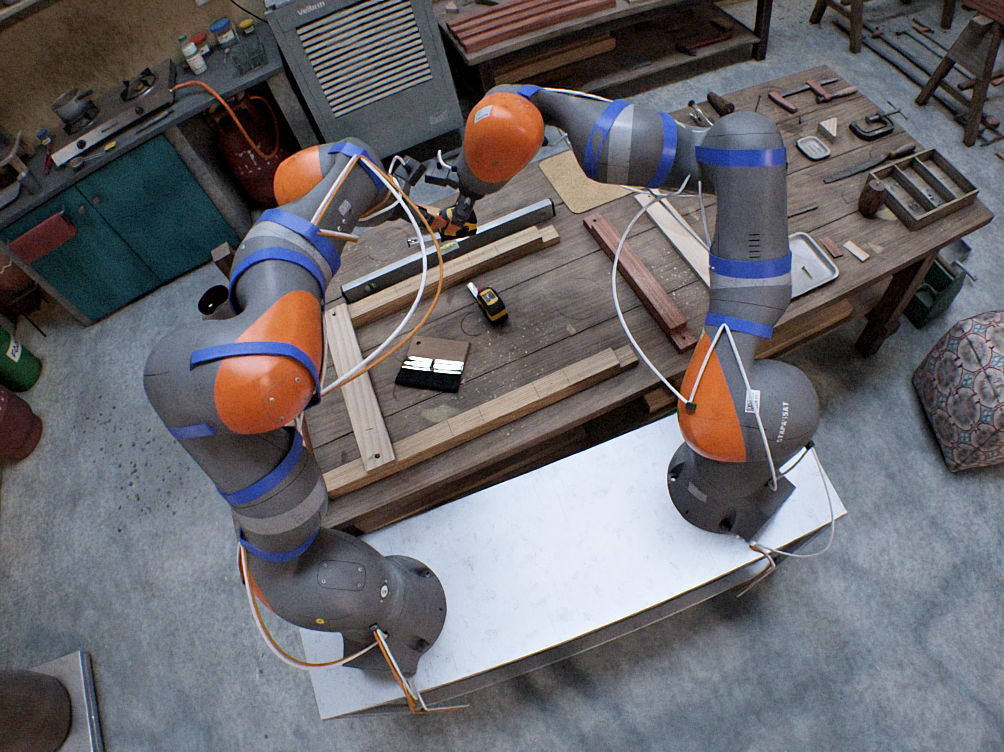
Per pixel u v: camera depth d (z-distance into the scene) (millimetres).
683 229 1471
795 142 1590
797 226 1441
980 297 2049
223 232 2716
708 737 1532
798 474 1244
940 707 1412
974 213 1374
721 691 1592
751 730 1516
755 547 1177
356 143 875
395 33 2266
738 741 1508
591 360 1297
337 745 1677
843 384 1992
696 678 1625
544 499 1318
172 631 1935
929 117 2585
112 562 2107
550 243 1524
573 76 2845
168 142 2229
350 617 868
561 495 1316
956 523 1672
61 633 1980
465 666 1167
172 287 2801
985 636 1476
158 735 1744
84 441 2429
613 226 1473
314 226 768
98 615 2001
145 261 2638
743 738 1509
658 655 1679
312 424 1385
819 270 1364
